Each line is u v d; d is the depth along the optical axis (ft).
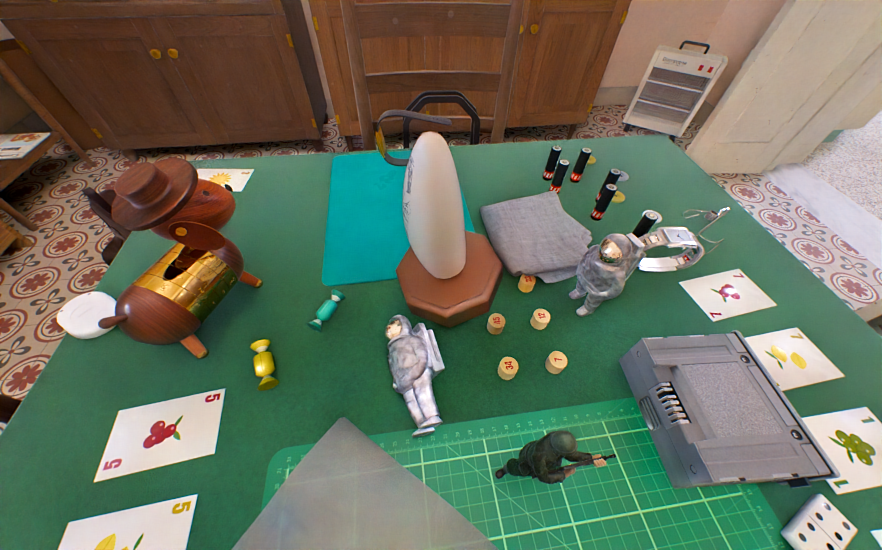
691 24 6.353
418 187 0.707
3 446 0.828
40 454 0.818
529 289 1.139
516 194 1.493
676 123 6.411
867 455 0.844
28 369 3.423
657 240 1.119
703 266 1.240
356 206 1.414
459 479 0.790
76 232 4.669
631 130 6.731
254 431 0.859
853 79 4.725
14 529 0.727
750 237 1.342
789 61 4.402
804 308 1.129
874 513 0.770
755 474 0.679
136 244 1.264
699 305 1.126
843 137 6.692
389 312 1.092
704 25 6.396
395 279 1.178
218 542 0.719
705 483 0.692
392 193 1.474
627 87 7.136
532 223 1.290
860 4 3.929
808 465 0.691
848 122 6.118
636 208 1.445
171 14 4.216
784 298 1.154
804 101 4.846
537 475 0.635
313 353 0.997
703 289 1.168
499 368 0.945
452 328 1.058
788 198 5.416
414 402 0.845
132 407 0.891
